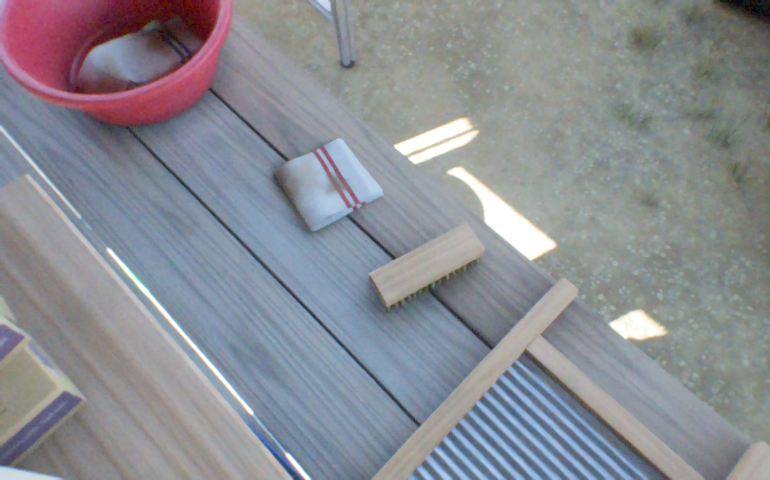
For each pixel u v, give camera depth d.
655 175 1.956
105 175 1.008
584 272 1.811
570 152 1.999
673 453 0.781
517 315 0.893
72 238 0.416
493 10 2.280
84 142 1.038
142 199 0.987
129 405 0.367
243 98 1.076
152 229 0.963
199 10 1.115
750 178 1.908
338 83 2.139
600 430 0.806
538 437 0.802
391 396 0.856
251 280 0.923
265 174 1.008
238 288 0.917
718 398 1.647
